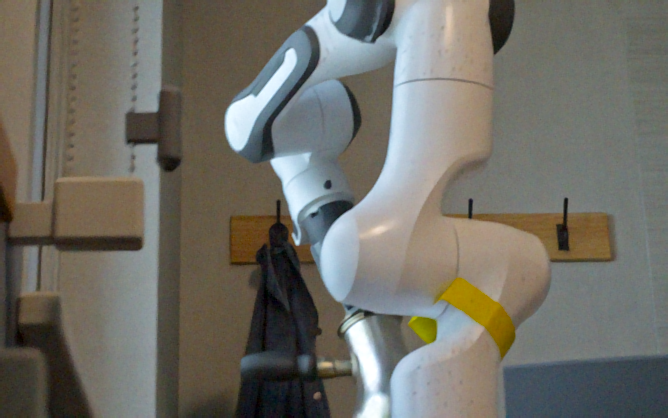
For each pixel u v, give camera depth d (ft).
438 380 5.558
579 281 10.986
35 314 3.608
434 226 5.737
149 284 8.595
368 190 11.164
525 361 10.762
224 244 10.972
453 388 5.547
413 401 5.568
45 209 3.508
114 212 3.502
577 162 11.310
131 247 3.510
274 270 10.650
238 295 10.843
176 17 10.645
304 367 7.157
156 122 3.607
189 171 11.157
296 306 10.496
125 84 9.018
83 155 8.850
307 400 10.093
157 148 3.584
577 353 10.798
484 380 5.612
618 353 10.810
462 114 5.827
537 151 11.328
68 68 8.996
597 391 4.273
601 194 11.229
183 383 10.604
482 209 11.149
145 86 9.019
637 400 4.250
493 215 11.072
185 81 11.407
